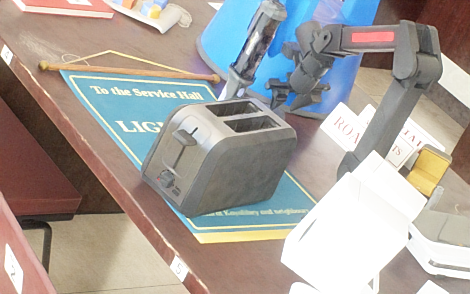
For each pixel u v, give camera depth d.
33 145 2.621
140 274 3.245
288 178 2.410
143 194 2.092
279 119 2.189
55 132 3.119
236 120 2.108
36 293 1.627
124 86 2.448
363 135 2.251
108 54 2.574
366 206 1.876
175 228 2.035
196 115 2.050
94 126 2.242
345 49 2.326
